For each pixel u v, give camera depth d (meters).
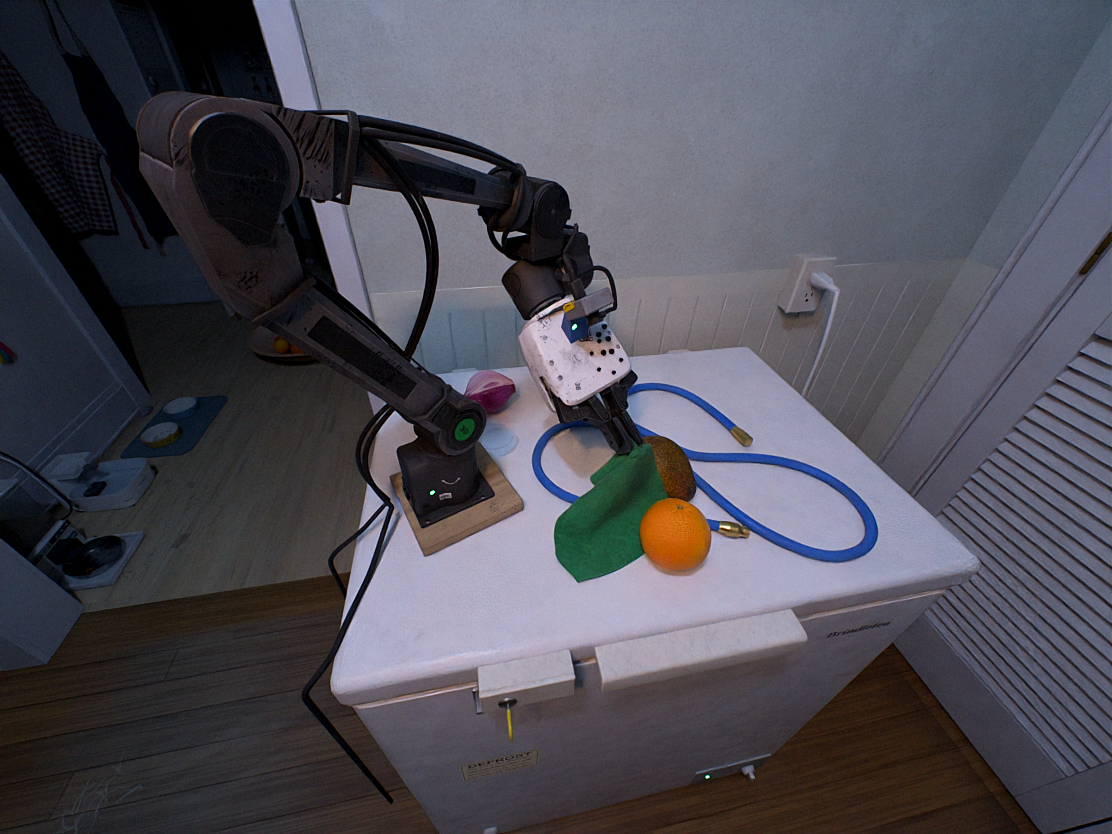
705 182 0.749
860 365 1.084
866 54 0.678
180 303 2.948
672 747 0.736
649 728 0.646
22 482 1.490
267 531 1.509
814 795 0.974
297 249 3.852
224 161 0.227
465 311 0.806
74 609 1.250
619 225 0.766
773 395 0.752
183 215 0.233
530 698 0.413
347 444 1.863
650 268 0.826
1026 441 0.888
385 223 0.695
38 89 2.237
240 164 0.232
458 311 0.803
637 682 0.426
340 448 1.843
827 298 0.943
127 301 2.889
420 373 0.409
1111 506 0.770
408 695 0.437
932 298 0.997
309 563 1.414
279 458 1.791
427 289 0.410
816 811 0.953
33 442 1.555
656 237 0.792
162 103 0.235
